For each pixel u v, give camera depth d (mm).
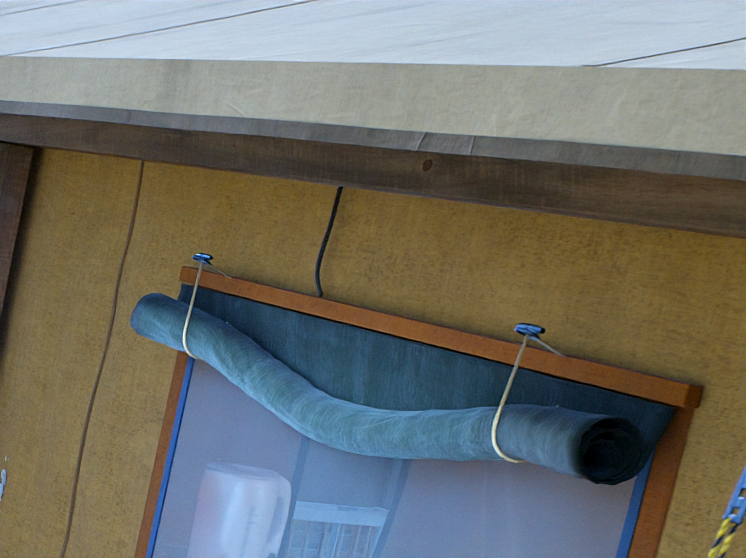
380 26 2530
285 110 2247
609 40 1992
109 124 3093
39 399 3514
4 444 3633
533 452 2070
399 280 2504
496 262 2315
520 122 1841
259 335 2798
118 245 3297
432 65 1990
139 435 3133
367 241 2595
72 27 3518
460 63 1953
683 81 1646
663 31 2003
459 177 2211
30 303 3589
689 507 1982
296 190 2772
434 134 1979
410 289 2481
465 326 2364
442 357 2361
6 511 3578
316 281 2659
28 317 3590
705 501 1964
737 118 1585
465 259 2372
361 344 2536
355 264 2614
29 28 3705
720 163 1597
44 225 3576
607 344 2127
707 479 1965
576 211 2017
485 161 2170
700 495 1972
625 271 2116
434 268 2438
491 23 2333
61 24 3635
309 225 2729
